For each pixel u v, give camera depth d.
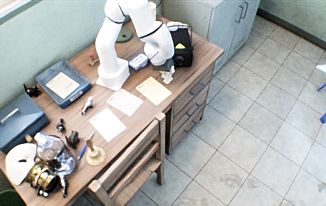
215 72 2.324
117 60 1.254
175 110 1.409
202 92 1.628
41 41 1.165
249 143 1.907
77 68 1.330
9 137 0.989
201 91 1.598
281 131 1.965
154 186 1.720
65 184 0.942
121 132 1.107
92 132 1.106
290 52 2.506
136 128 1.118
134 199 1.666
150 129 0.991
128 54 1.388
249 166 1.798
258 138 1.931
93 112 1.167
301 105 2.113
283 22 2.697
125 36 1.441
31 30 1.086
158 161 1.353
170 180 1.745
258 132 1.962
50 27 1.162
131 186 1.272
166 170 1.788
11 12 0.959
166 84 1.263
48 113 1.163
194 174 1.769
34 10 1.041
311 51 2.525
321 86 2.155
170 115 1.407
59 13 1.157
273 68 2.367
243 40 2.374
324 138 1.920
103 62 1.134
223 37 1.879
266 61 2.421
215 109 2.091
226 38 1.947
